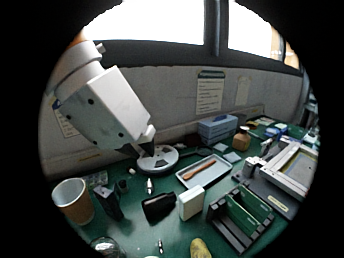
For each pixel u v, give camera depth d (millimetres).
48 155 405
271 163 412
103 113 122
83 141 465
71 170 476
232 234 276
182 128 661
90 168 519
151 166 474
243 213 264
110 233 288
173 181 453
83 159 460
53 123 384
